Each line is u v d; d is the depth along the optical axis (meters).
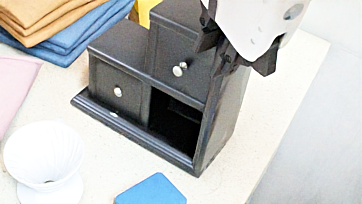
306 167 1.165
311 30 0.933
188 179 0.638
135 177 0.629
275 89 0.793
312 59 0.870
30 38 0.696
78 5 0.747
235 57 0.443
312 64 0.858
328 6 0.880
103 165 0.637
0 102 0.579
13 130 0.659
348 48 0.911
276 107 0.762
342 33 0.899
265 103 0.765
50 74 0.753
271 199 1.306
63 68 0.767
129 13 0.825
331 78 0.975
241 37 0.403
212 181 0.640
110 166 0.637
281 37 0.433
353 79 0.947
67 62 0.758
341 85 0.971
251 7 0.370
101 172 0.628
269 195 1.300
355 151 1.053
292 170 1.196
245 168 0.663
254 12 0.371
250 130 0.718
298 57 0.868
